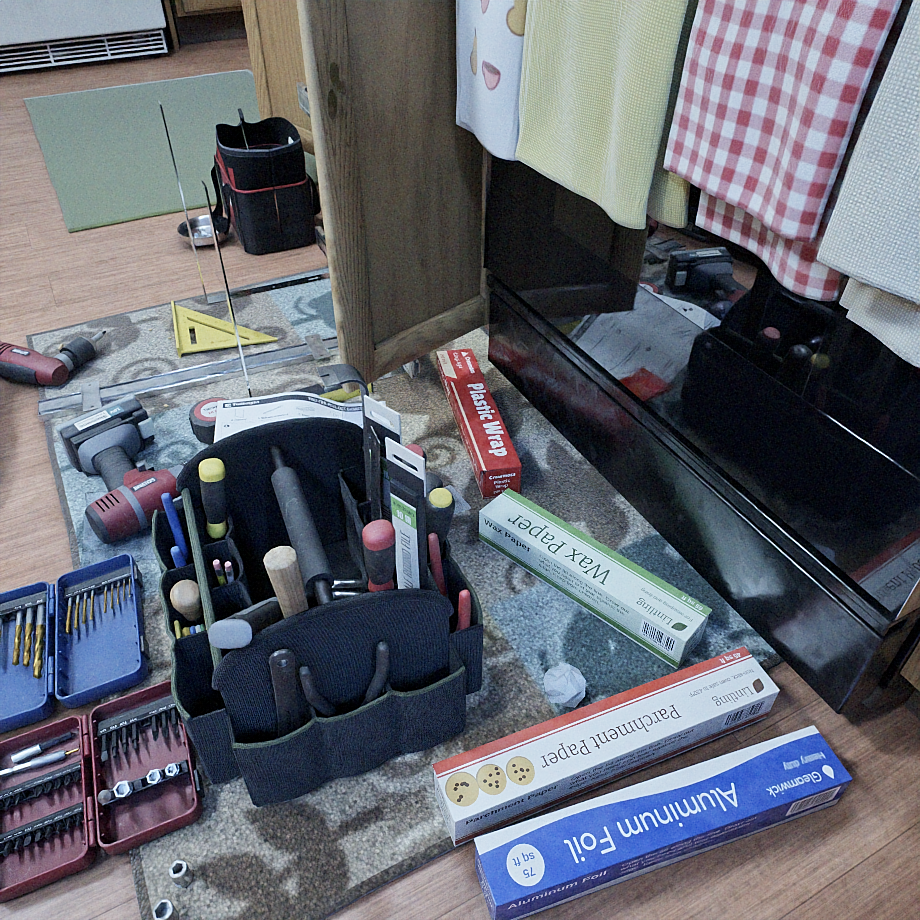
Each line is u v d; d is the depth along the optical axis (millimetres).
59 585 1006
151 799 811
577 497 1159
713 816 756
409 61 949
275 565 641
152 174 2110
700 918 739
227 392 1356
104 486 1175
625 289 912
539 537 1022
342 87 894
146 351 1452
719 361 808
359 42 890
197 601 828
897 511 670
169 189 2034
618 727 817
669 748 834
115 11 2790
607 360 989
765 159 600
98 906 746
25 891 746
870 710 858
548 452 1237
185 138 2321
